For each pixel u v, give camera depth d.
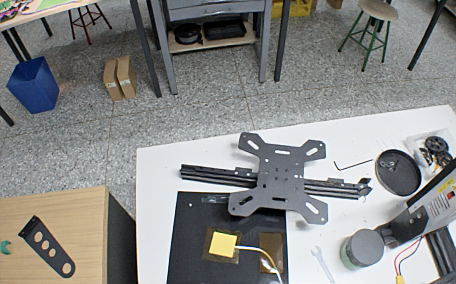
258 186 0.534
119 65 1.724
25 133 1.702
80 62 2.119
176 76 1.942
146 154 0.659
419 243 0.472
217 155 0.651
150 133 1.657
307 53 2.063
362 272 0.483
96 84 1.942
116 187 1.454
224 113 1.727
